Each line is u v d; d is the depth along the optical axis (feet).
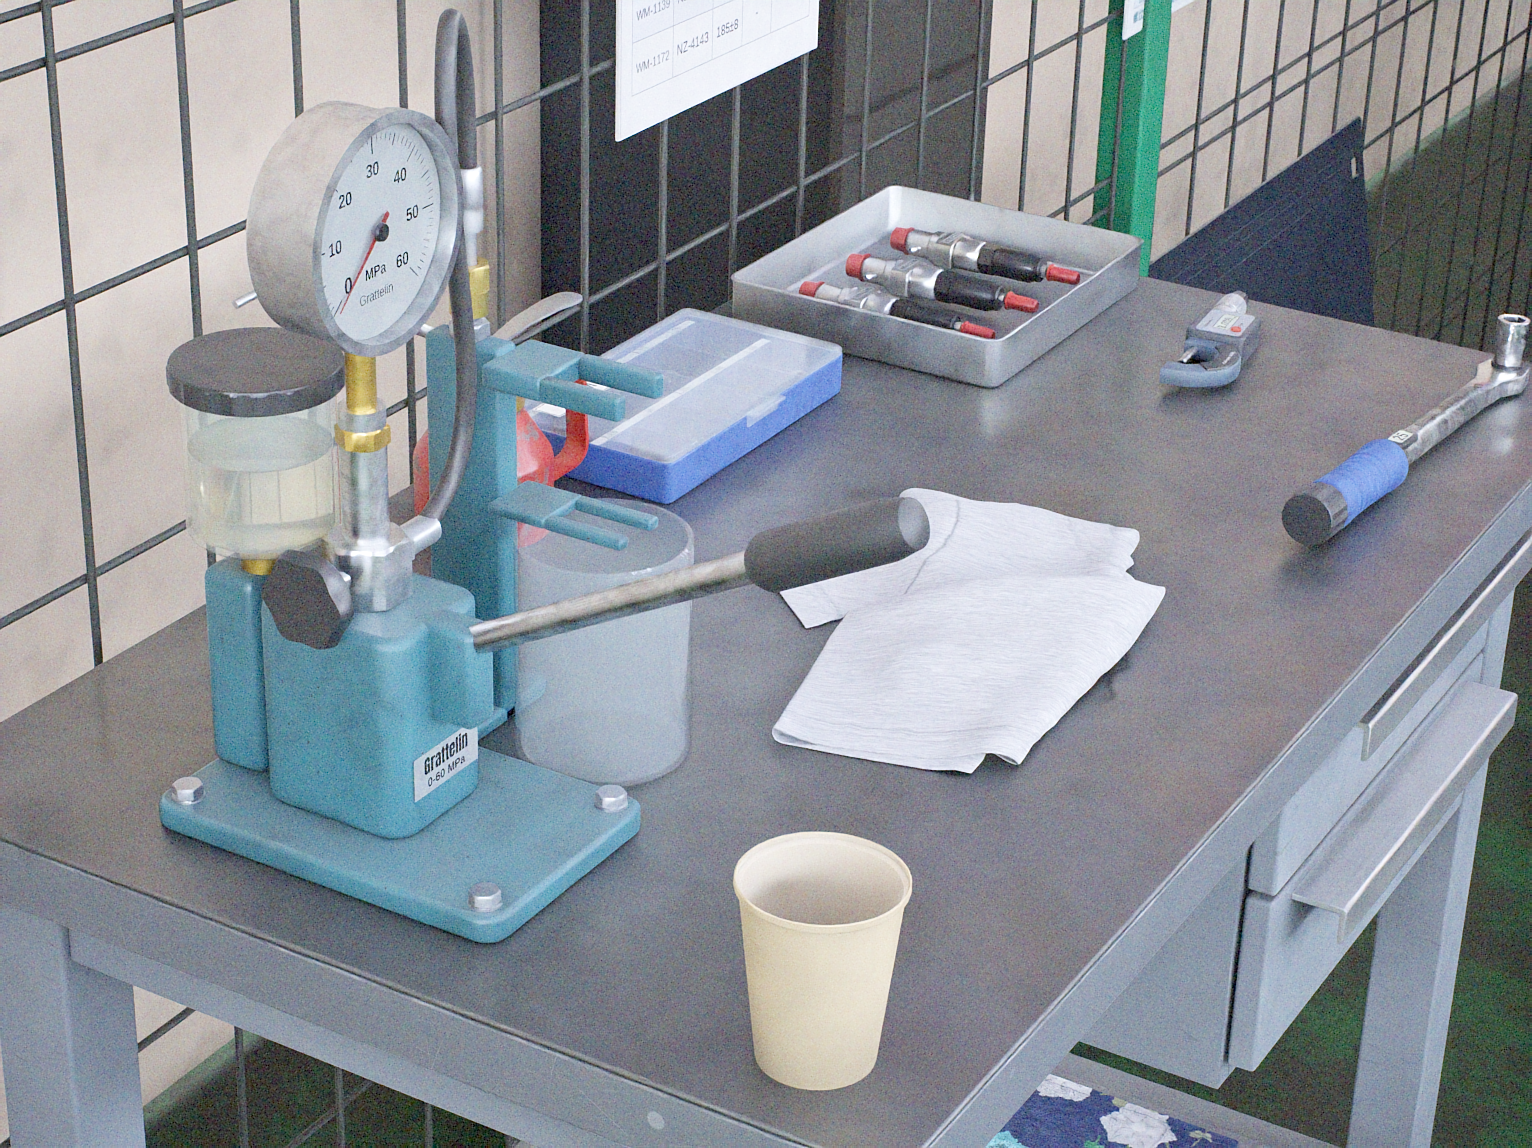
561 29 8.861
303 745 4.666
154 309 7.673
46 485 7.481
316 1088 8.662
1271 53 14.237
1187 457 6.149
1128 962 4.644
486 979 4.411
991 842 4.791
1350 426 6.313
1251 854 5.714
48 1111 5.101
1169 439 6.228
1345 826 6.030
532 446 5.647
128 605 7.877
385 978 4.407
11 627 7.499
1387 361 6.640
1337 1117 8.669
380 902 4.563
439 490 4.737
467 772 4.748
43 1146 5.145
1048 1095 7.628
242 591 4.681
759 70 6.931
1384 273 14.834
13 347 7.255
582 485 5.950
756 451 6.118
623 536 4.780
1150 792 4.944
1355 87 15.419
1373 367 6.607
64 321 7.390
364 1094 8.643
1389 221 15.514
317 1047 4.711
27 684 7.605
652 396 4.749
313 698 4.616
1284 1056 8.930
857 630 5.390
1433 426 6.150
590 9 8.782
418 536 4.679
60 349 7.402
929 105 8.410
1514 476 6.108
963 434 6.222
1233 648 5.405
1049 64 12.073
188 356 4.574
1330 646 5.422
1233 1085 8.794
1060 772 4.994
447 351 4.841
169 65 7.492
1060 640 5.268
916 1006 4.379
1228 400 6.420
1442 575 5.696
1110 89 8.946
